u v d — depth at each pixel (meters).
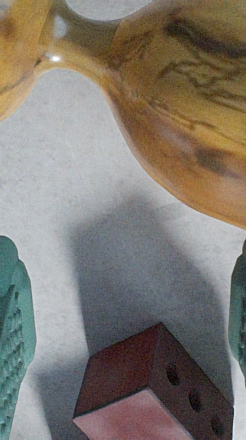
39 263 0.440
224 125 0.278
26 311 0.174
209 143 0.283
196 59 0.280
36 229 0.429
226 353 0.453
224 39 0.277
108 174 0.405
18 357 0.169
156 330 0.442
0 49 0.293
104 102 0.386
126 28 0.307
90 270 0.437
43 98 0.389
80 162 0.404
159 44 0.289
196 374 0.452
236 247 0.416
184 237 0.417
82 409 0.427
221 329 0.444
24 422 0.507
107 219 0.419
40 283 0.447
